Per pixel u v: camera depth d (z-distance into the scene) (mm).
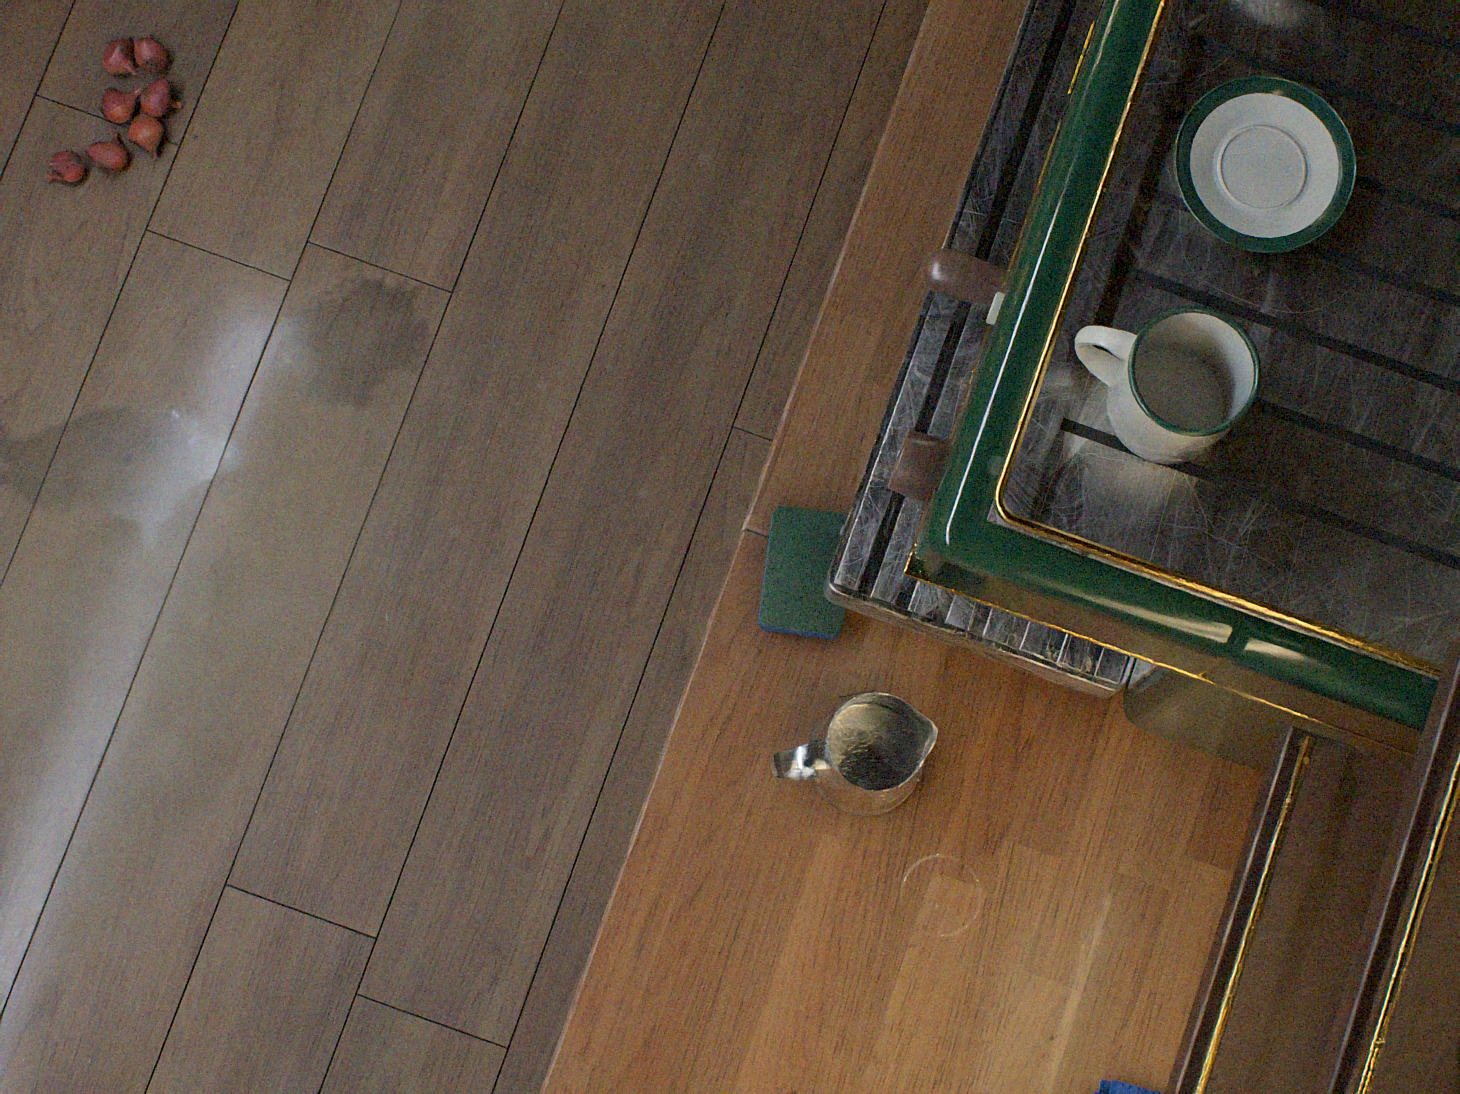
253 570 3183
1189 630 1857
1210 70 1917
